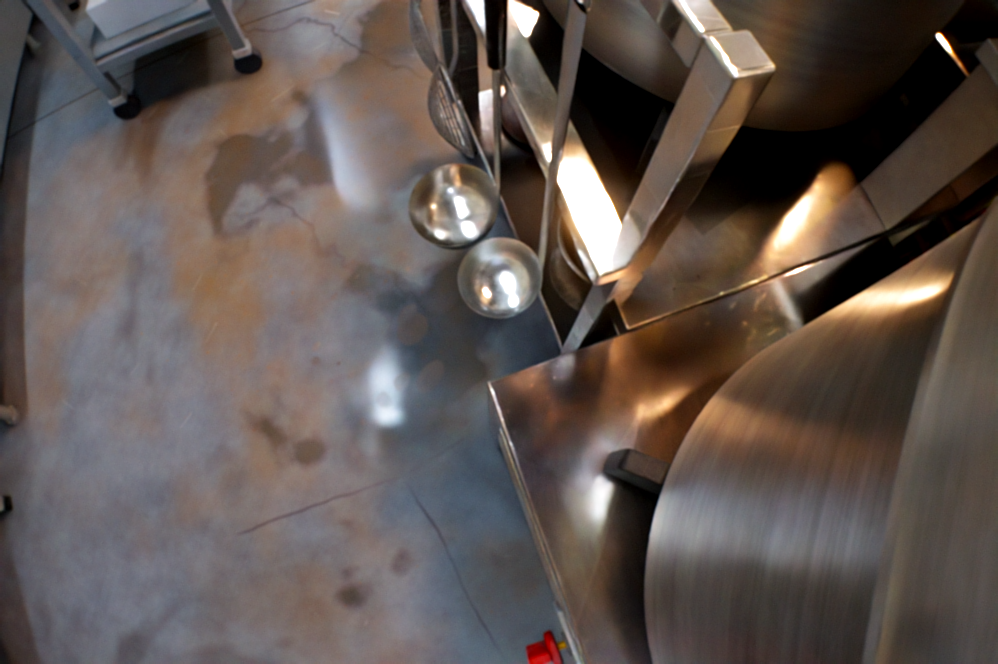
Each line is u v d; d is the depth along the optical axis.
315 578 0.872
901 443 0.134
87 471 0.922
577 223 0.377
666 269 0.499
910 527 0.112
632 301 0.490
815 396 0.207
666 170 0.264
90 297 1.032
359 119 1.144
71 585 0.852
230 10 1.021
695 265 0.500
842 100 0.404
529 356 0.985
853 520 0.143
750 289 0.493
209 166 1.119
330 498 0.914
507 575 0.873
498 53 0.392
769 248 0.505
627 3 0.391
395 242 1.054
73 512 0.897
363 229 1.063
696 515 0.278
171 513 0.902
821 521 0.160
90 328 1.011
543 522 0.436
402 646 0.838
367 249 1.051
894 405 0.146
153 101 1.186
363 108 1.153
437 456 0.935
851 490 0.150
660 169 0.270
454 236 0.639
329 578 0.872
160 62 1.227
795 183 0.528
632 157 0.536
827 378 0.205
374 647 0.837
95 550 0.876
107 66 0.994
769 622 0.172
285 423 0.953
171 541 0.886
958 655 0.079
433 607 0.858
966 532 0.092
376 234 1.060
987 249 0.132
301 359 0.988
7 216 1.105
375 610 0.856
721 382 0.467
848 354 0.199
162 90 1.196
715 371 0.470
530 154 0.913
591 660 0.400
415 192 0.620
